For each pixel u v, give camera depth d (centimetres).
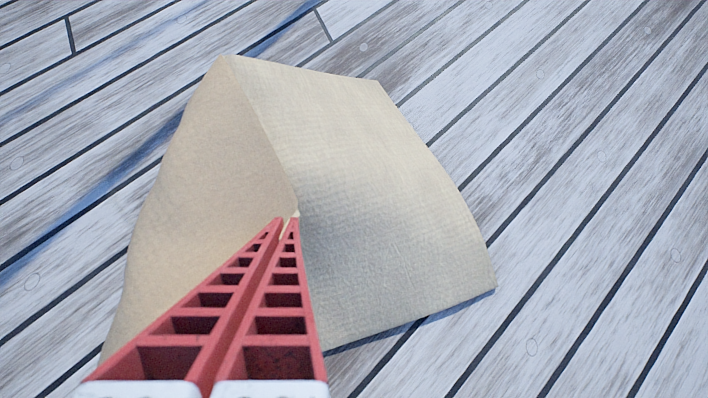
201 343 8.6
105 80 26.9
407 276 21.3
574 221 25.7
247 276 11.5
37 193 23.3
